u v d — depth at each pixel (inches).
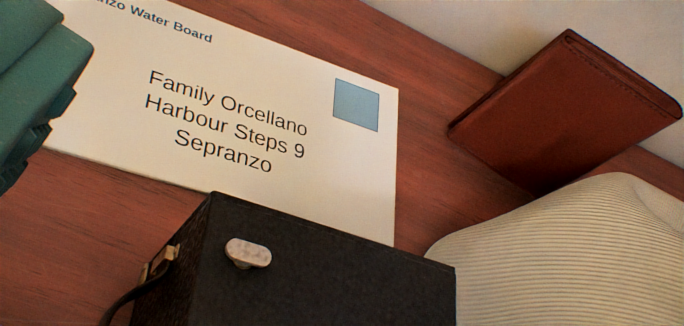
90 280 15.42
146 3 18.50
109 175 16.48
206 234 12.74
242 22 19.75
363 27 21.61
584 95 18.79
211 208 12.98
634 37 21.77
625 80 18.44
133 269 15.89
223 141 17.91
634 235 16.05
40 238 15.33
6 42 2.33
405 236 19.34
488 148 21.04
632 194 17.11
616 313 15.28
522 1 21.37
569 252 16.25
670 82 22.89
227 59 18.91
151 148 17.02
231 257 12.53
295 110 19.21
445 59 22.58
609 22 21.49
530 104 19.50
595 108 18.97
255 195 17.72
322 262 13.47
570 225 16.63
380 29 21.88
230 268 12.67
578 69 18.32
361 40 21.38
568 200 17.21
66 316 14.96
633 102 18.54
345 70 20.49
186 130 17.59
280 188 18.09
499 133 20.52
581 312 15.49
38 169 15.86
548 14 21.59
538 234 16.82
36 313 14.74
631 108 18.67
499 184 21.53
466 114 20.98
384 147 20.02
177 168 17.11
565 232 16.56
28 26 2.47
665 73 22.64
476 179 21.21
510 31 22.28
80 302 15.17
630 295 15.40
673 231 16.14
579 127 19.54
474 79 22.79
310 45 20.47
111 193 16.34
